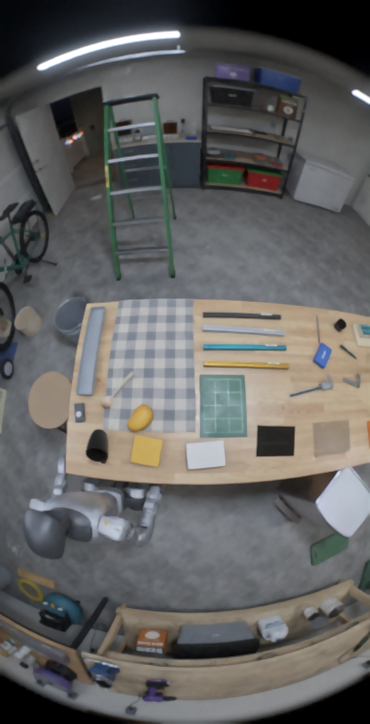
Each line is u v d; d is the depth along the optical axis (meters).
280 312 1.018
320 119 1.307
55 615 0.886
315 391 0.906
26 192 2.105
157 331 0.989
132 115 1.665
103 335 0.989
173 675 0.403
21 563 1.301
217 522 1.516
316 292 2.110
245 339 0.976
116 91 1.142
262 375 0.929
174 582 1.347
